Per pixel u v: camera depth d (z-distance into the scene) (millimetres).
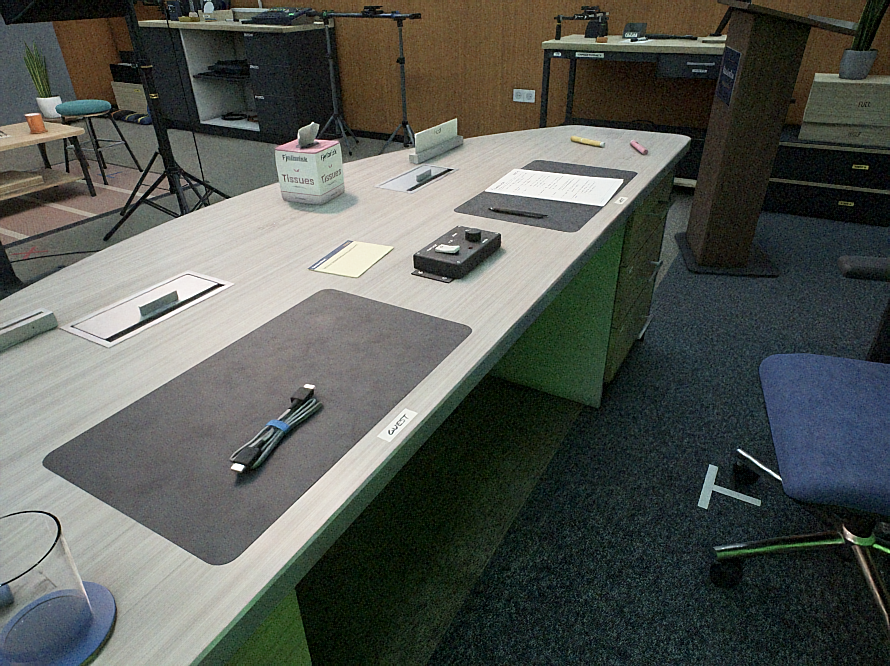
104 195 3964
